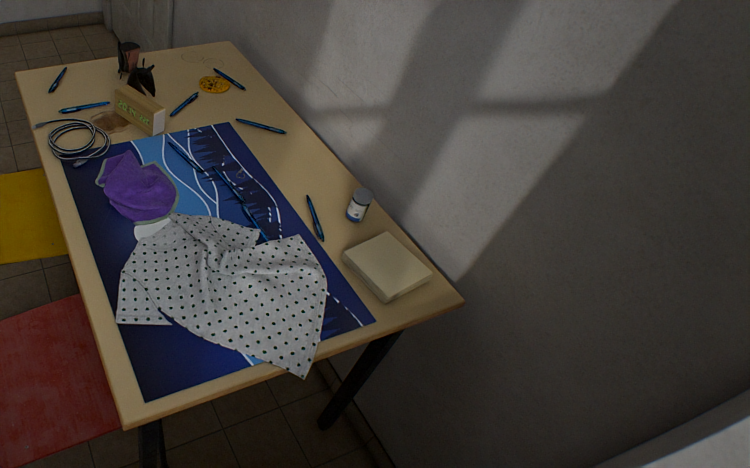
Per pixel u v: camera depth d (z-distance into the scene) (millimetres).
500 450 1014
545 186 793
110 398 1096
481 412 1038
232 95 1399
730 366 618
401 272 962
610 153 693
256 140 1264
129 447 1464
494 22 806
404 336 1216
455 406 1107
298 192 1140
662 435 674
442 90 935
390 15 1009
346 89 1197
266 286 937
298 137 1282
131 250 998
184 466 1436
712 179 594
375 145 1149
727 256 597
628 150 672
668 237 652
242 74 1479
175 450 1465
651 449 547
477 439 1067
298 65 1361
